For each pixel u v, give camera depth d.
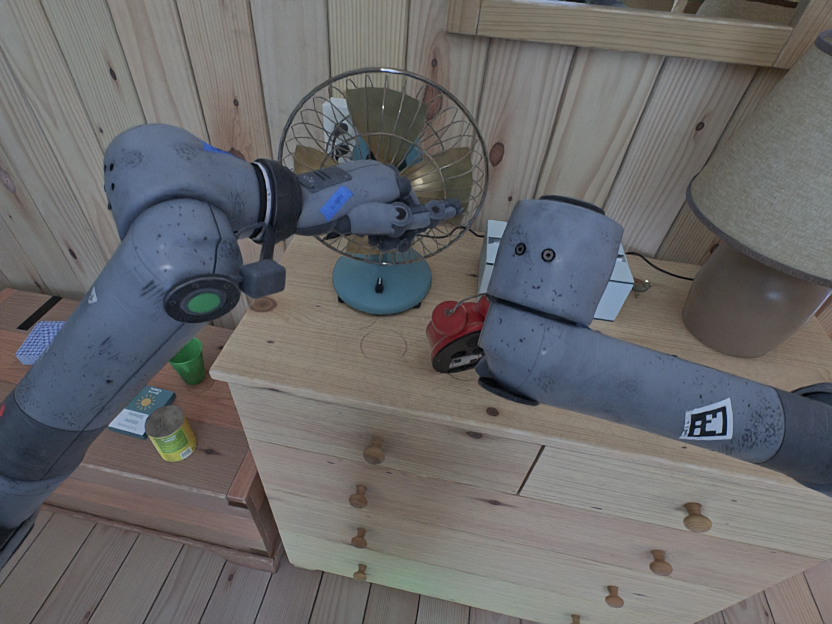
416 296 0.733
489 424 0.594
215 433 1.026
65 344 0.291
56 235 1.202
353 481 0.785
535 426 0.595
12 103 0.953
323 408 0.645
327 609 1.204
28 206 1.149
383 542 0.955
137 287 0.259
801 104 0.493
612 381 0.281
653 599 0.882
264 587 1.232
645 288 0.774
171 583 1.228
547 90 0.740
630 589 0.871
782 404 0.293
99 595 1.199
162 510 1.115
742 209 0.545
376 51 0.750
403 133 0.546
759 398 0.291
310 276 0.789
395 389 0.626
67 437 0.328
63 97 0.920
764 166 0.524
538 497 0.698
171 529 1.209
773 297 0.613
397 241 0.422
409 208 0.386
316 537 1.018
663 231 0.866
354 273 0.745
